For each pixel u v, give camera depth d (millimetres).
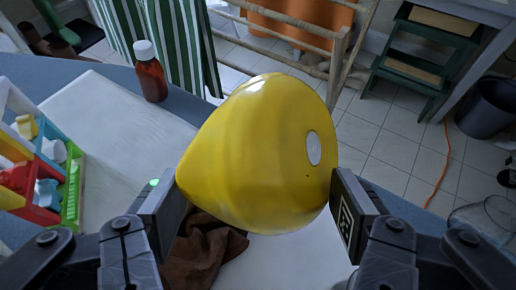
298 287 365
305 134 119
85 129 504
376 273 61
